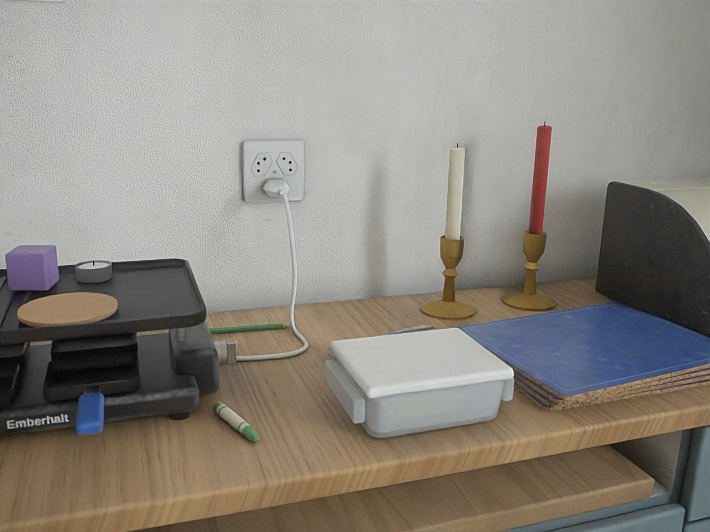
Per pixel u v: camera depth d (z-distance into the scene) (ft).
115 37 2.884
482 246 3.742
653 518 2.512
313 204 3.365
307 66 3.178
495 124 3.572
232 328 3.020
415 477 2.083
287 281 3.428
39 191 2.946
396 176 3.469
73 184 2.984
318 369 2.669
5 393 2.051
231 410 2.253
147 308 2.213
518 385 2.520
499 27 3.436
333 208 3.405
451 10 3.331
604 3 3.592
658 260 3.253
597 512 2.496
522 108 3.599
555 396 2.351
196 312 2.110
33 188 2.935
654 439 2.671
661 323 3.017
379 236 3.526
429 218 3.592
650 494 2.545
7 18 2.735
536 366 2.543
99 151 2.983
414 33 3.302
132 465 1.991
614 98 3.767
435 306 3.311
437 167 3.529
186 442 2.122
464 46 3.402
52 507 1.788
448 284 3.308
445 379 2.152
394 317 3.257
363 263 3.537
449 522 2.269
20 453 2.035
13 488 1.864
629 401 2.453
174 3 2.923
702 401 2.461
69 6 2.797
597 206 3.921
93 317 2.050
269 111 3.177
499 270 3.819
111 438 2.134
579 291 3.713
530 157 3.692
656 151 3.955
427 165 3.508
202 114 3.083
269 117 3.184
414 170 3.492
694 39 3.837
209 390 2.370
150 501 1.829
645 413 2.366
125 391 2.168
